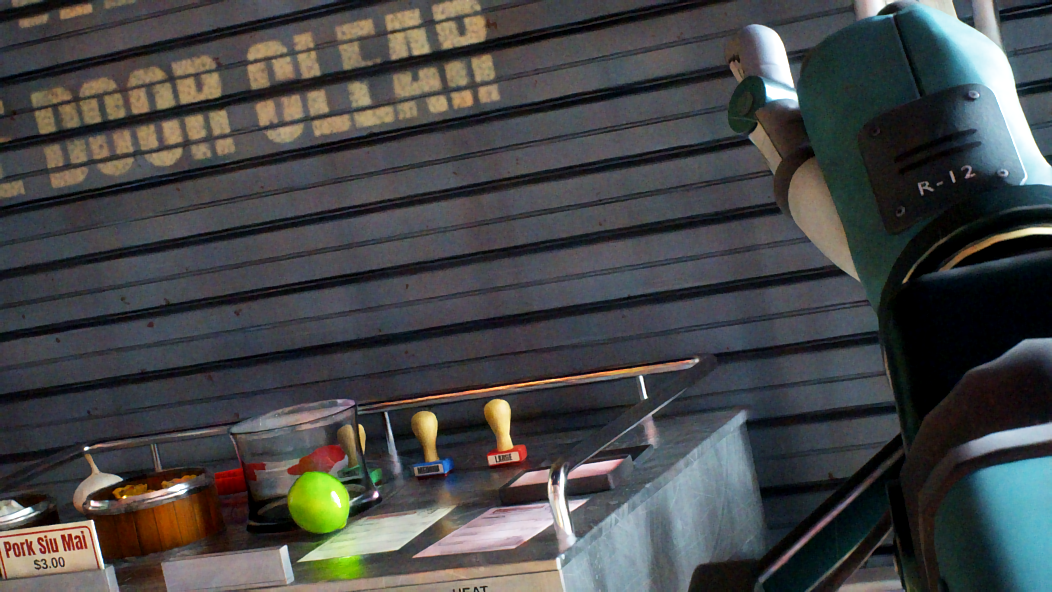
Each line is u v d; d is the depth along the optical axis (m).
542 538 1.948
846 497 0.515
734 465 2.308
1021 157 0.538
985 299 0.478
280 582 1.982
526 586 1.905
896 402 0.476
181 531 2.220
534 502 2.101
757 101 0.625
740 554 2.287
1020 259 0.484
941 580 0.339
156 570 2.156
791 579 0.514
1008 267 0.482
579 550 1.910
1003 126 0.546
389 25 2.581
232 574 1.999
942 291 0.482
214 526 2.250
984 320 0.475
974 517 0.338
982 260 0.497
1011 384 0.422
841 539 0.516
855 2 1.811
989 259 0.494
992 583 0.301
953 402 0.432
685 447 2.207
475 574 1.901
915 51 0.571
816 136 0.578
